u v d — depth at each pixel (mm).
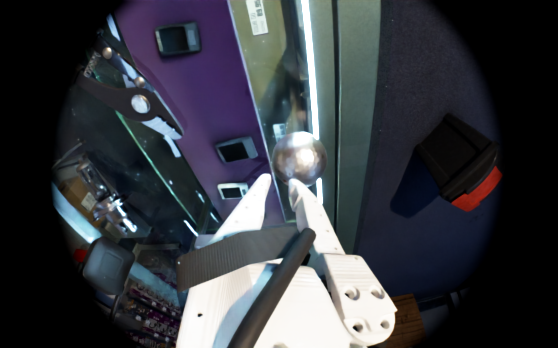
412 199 1735
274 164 145
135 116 143
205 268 59
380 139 1320
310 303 54
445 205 1813
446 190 1023
